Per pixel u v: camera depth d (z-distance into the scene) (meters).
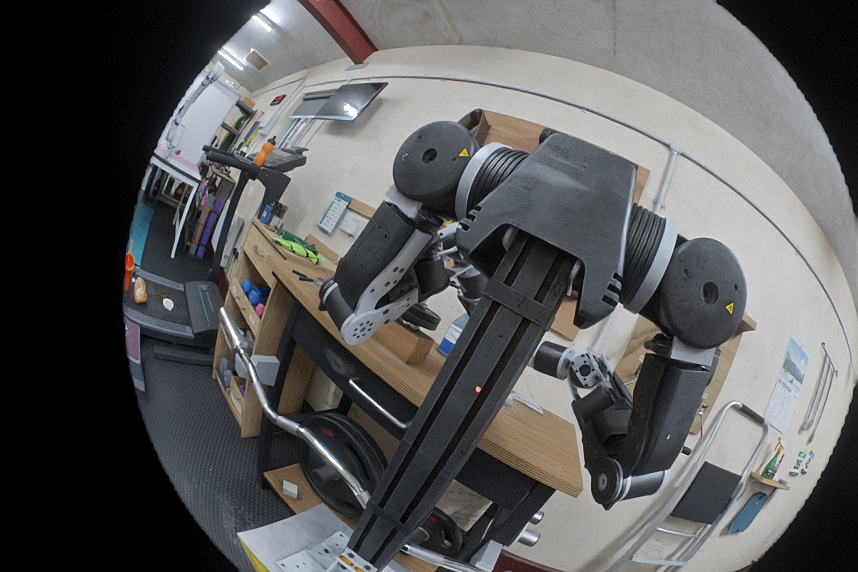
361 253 0.329
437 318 0.681
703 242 0.210
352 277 0.331
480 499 0.973
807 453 0.499
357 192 1.326
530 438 0.590
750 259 0.872
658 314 0.265
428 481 0.261
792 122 0.402
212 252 1.749
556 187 0.245
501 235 0.294
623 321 0.977
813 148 0.347
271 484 0.617
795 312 0.757
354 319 0.341
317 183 1.430
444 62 1.405
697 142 0.994
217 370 0.899
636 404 0.271
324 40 1.469
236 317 1.001
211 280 1.268
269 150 0.930
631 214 0.236
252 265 1.008
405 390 0.526
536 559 0.866
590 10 0.739
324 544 0.318
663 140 1.012
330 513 0.440
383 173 1.307
